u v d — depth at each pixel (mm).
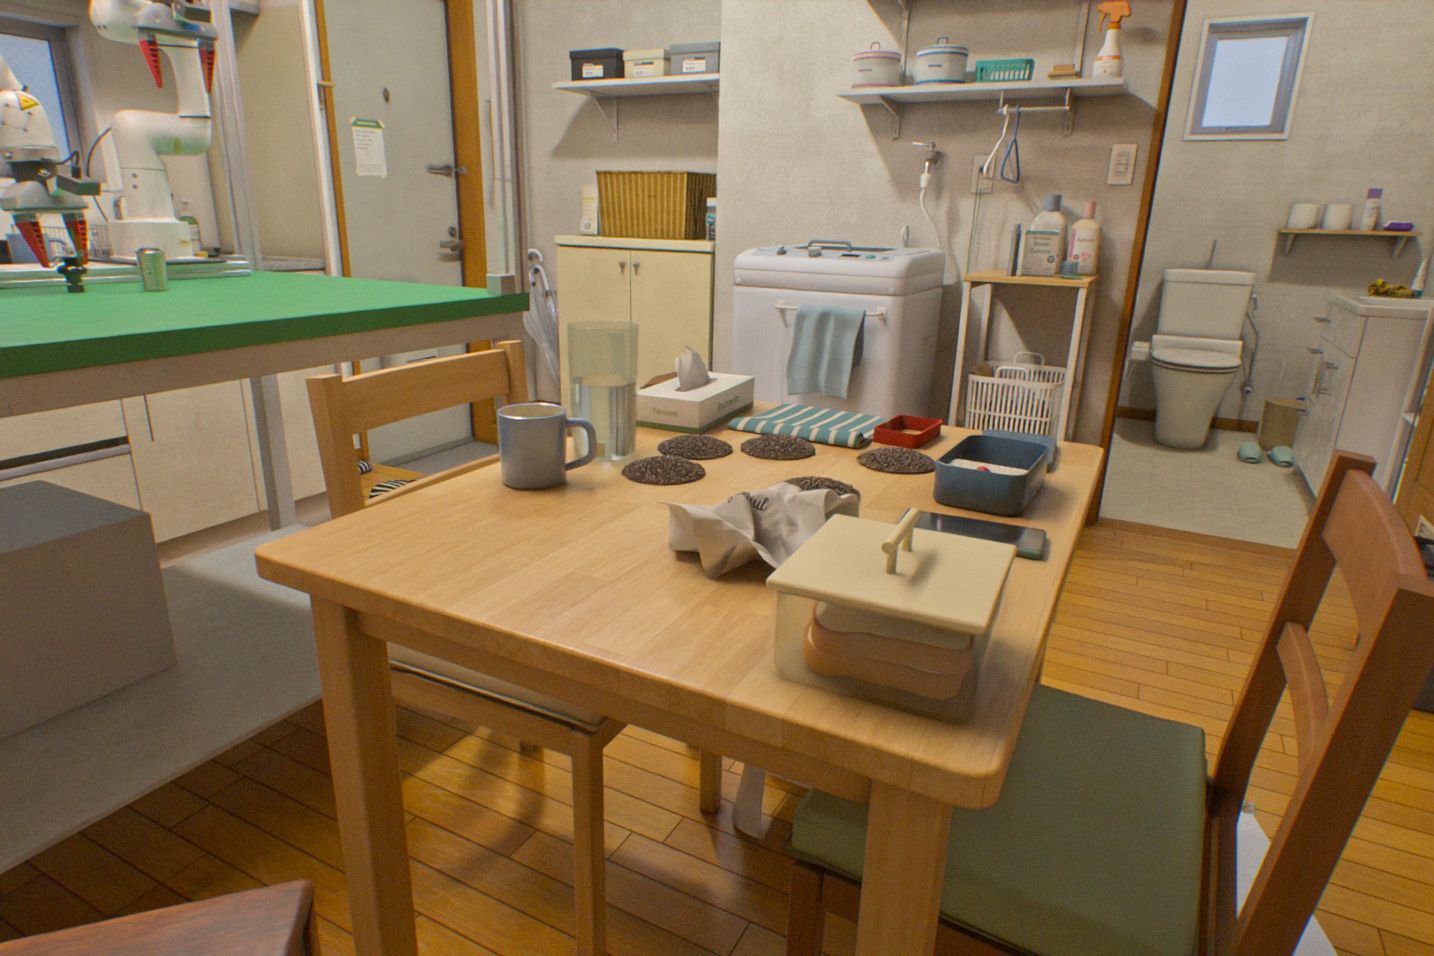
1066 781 897
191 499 2370
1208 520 3069
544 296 4254
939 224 2976
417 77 3583
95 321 1101
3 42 2317
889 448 1150
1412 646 542
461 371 1351
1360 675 560
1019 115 2597
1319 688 777
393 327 1360
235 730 1310
